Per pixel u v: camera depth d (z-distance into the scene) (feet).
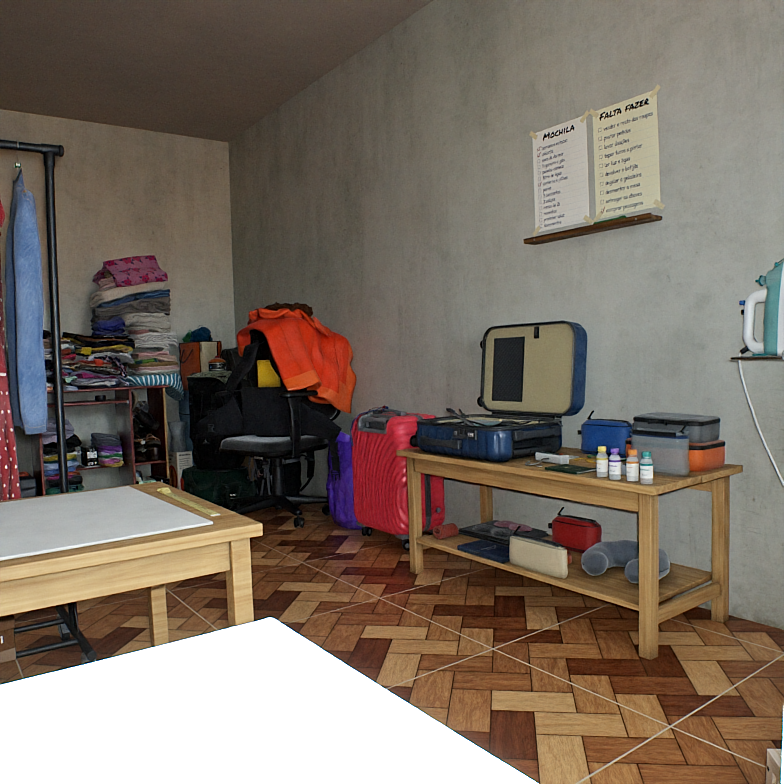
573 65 8.435
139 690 0.783
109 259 15.477
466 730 5.148
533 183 9.090
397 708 0.729
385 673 6.166
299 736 0.589
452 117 10.308
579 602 7.769
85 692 0.779
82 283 15.146
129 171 15.688
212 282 16.929
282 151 14.773
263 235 15.718
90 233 15.220
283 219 14.885
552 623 7.187
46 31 10.884
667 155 7.482
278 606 7.980
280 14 10.776
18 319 5.561
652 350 7.785
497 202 9.649
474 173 9.993
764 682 5.647
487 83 9.668
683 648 6.413
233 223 17.057
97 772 0.537
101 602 8.236
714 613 7.018
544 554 7.315
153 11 10.472
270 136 15.200
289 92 14.024
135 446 14.301
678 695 5.521
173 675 0.821
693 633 6.747
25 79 12.681
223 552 4.394
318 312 13.862
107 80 12.971
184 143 16.432
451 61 10.253
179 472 14.577
